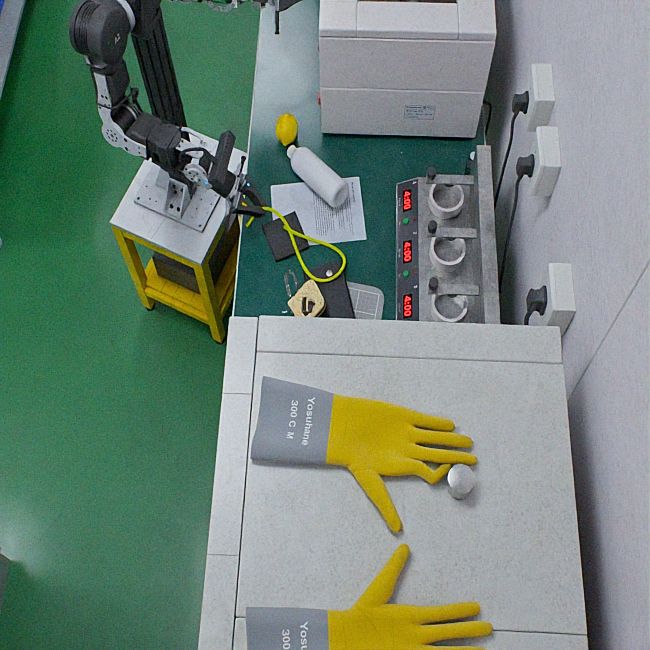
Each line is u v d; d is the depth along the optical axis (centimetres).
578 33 141.8
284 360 125.0
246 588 111.3
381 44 183.7
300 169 200.9
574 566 111.7
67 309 277.7
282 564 112.5
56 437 259.1
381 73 191.1
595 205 129.1
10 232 290.7
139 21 176.3
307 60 221.9
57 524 247.8
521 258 184.5
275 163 208.1
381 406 119.2
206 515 248.1
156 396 264.2
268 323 127.6
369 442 118.3
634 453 108.5
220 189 186.5
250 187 191.9
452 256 189.1
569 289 140.3
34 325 275.5
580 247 136.9
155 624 235.5
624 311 114.0
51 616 236.9
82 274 283.2
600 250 125.8
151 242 232.9
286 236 198.1
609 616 116.9
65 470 254.7
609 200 122.1
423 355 124.9
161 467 254.5
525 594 110.3
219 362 268.7
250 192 192.3
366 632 107.5
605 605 118.8
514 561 112.1
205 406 262.5
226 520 115.6
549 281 141.5
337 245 197.9
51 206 295.0
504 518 114.6
